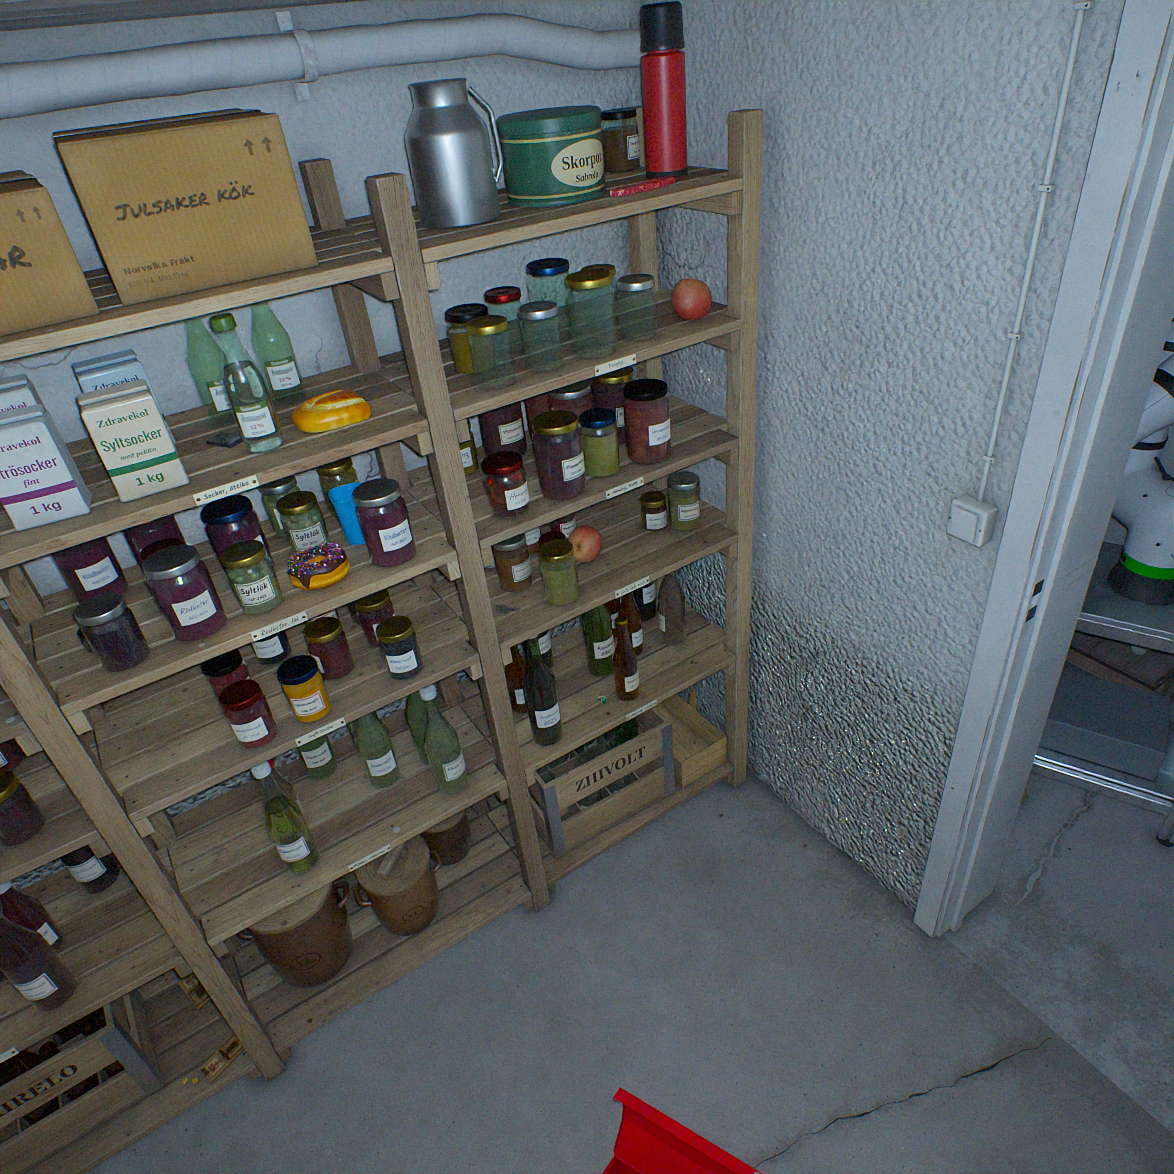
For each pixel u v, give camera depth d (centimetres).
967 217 121.5
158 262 105.9
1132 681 246.7
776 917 201.5
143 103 124.4
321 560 141.8
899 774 183.9
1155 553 182.2
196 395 146.3
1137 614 185.5
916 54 118.5
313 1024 180.5
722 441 172.2
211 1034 180.6
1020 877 204.6
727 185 143.5
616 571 178.6
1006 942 191.1
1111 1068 167.4
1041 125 108.1
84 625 119.4
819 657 191.8
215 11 121.6
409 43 133.3
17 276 97.6
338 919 184.8
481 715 198.2
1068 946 189.1
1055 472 123.6
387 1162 165.1
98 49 119.0
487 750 187.6
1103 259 106.1
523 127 131.7
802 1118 165.0
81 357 134.4
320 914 178.5
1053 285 114.8
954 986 183.9
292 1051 185.1
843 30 126.5
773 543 189.9
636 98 167.8
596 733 190.0
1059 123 105.0
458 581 152.4
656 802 222.4
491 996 191.5
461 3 142.5
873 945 193.4
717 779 228.4
